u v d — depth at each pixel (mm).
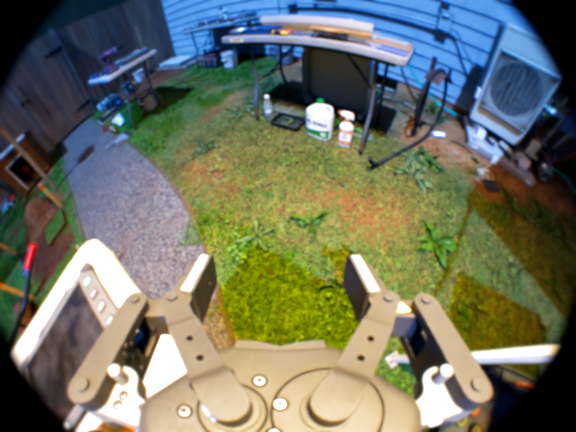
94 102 2734
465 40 1195
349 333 803
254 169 1374
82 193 1464
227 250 1065
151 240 1133
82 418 108
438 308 72
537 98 856
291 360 59
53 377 124
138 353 61
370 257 997
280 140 1532
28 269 479
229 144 1554
